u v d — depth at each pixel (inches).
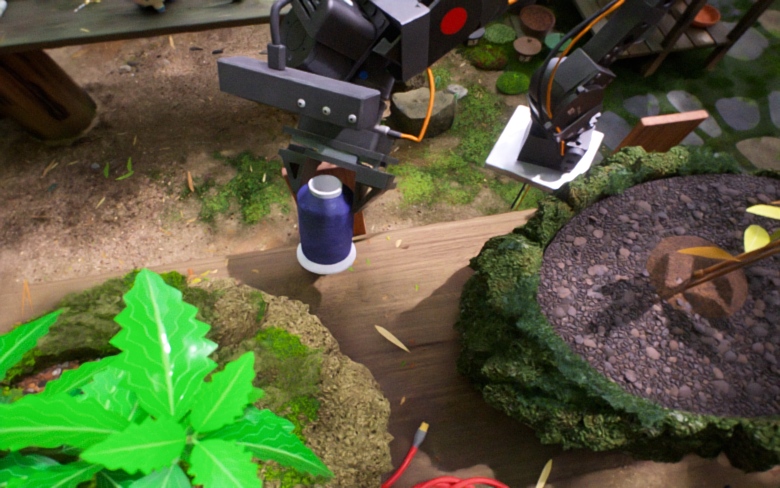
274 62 11.64
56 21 45.23
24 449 11.06
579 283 15.35
